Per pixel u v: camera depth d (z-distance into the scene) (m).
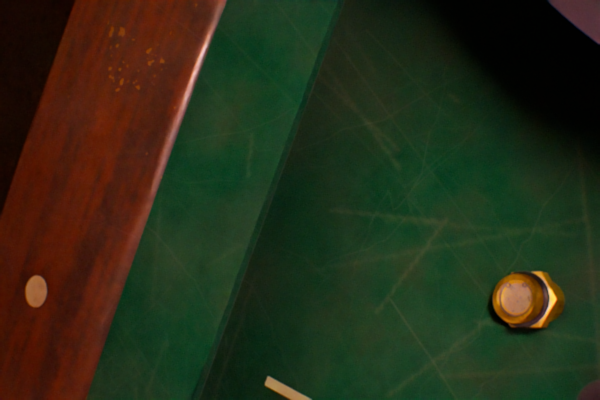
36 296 0.410
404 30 0.379
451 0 0.369
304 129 0.397
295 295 0.387
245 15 0.372
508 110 0.350
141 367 0.374
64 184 0.411
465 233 0.352
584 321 0.323
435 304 0.354
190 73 0.382
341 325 0.374
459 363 0.345
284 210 0.396
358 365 0.367
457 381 0.344
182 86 0.383
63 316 0.399
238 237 0.359
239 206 0.361
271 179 0.355
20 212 0.424
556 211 0.334
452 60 0.365
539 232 0.337
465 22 0.365
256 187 0.358
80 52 0.418
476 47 0.361
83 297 0.395
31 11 1.668
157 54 0.392
